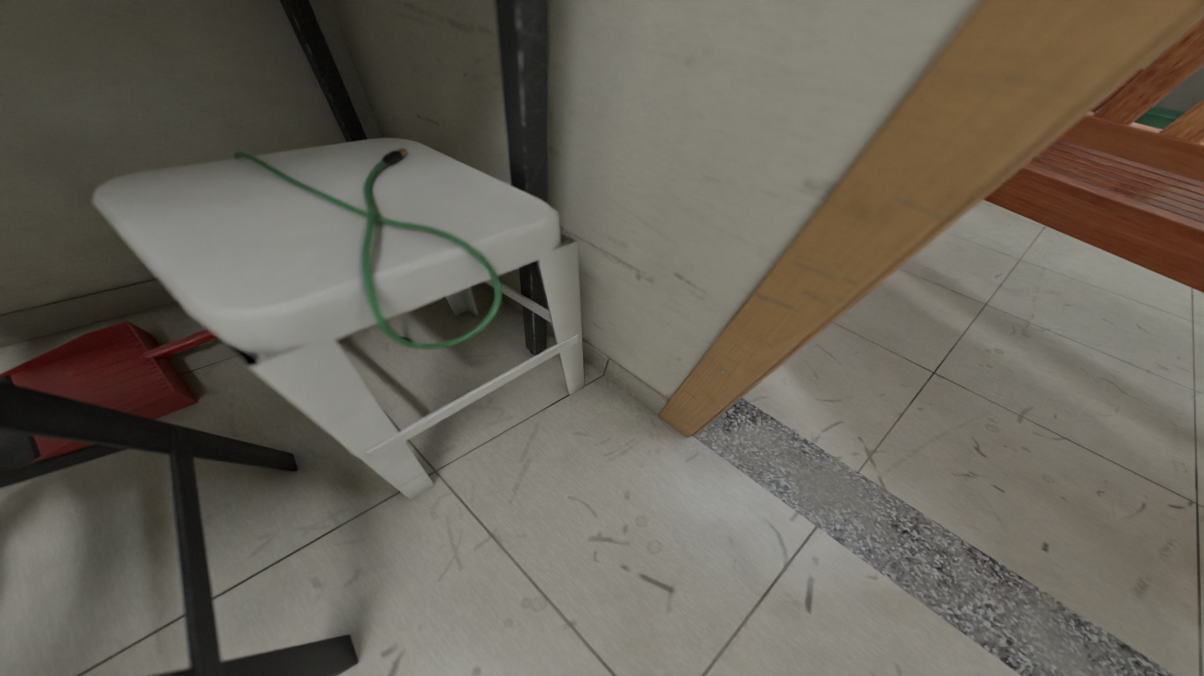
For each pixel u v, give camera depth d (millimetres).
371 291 259
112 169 577
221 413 606
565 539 527
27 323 646
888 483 638
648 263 461
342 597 457
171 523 493
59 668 392
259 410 616
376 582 470
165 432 377
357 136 696
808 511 590
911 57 209
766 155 292
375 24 537
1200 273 520
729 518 570
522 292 595
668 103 319
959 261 1223
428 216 326
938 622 501
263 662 317
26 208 554
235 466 551
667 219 398
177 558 467
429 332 773
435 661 425
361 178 362
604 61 335
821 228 287
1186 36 459
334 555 486
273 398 633
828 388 776
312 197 328
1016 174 648
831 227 282
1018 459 699
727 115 294
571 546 521
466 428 630
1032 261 1276
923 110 211
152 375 638
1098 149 558
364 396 332
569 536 530
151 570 456
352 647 424
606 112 367
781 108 266
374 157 397
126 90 528
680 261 423
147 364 606
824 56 234
